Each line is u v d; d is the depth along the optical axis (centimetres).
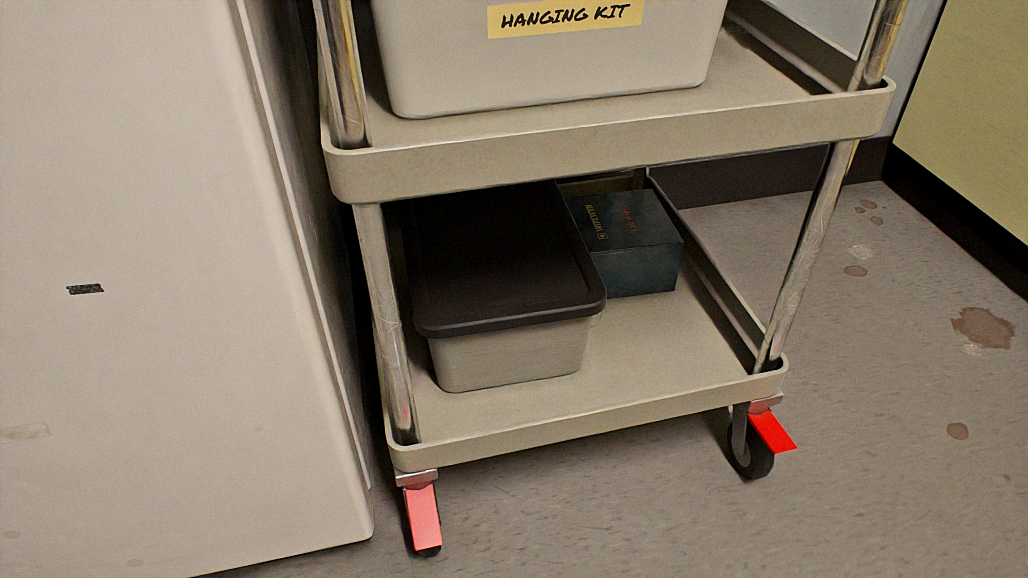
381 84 56.9
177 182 38.6
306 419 54.4
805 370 92.4
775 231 116.9
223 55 34.9
